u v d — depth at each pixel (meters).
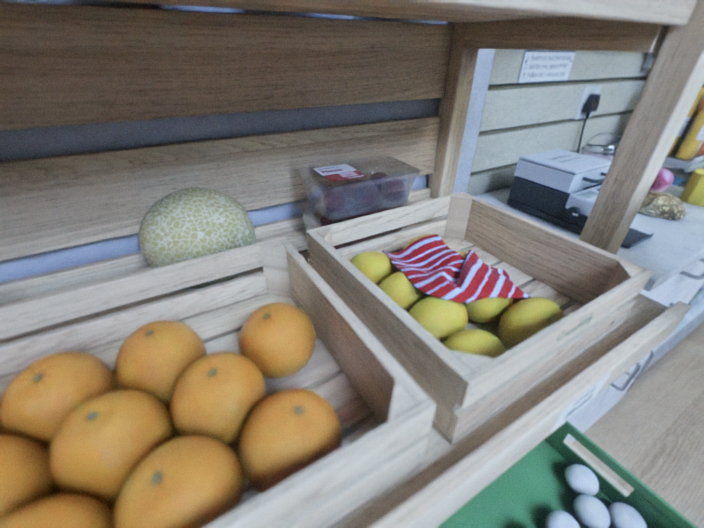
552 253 0.474
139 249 0.545
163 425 0.258
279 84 0.515
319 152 0.602
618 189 0.473
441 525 0.559
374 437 0.219
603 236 0.505
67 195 0.445
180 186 0.511
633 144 0.445
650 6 0.324
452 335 0.340
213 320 0.423
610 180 0.478
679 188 0.987
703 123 0.946
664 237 0.728
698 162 1.012
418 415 0.233
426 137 0.712
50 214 0.445
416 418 0.233
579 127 1.033
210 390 0.259
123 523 0.193
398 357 0.338
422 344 0.295
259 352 0.313
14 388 0.259
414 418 0.231
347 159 0.638
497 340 0.334
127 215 0.492
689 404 1.392
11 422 0.252
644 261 0.644
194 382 0.263
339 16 0.536
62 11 0.368
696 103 0.960
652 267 0.627
